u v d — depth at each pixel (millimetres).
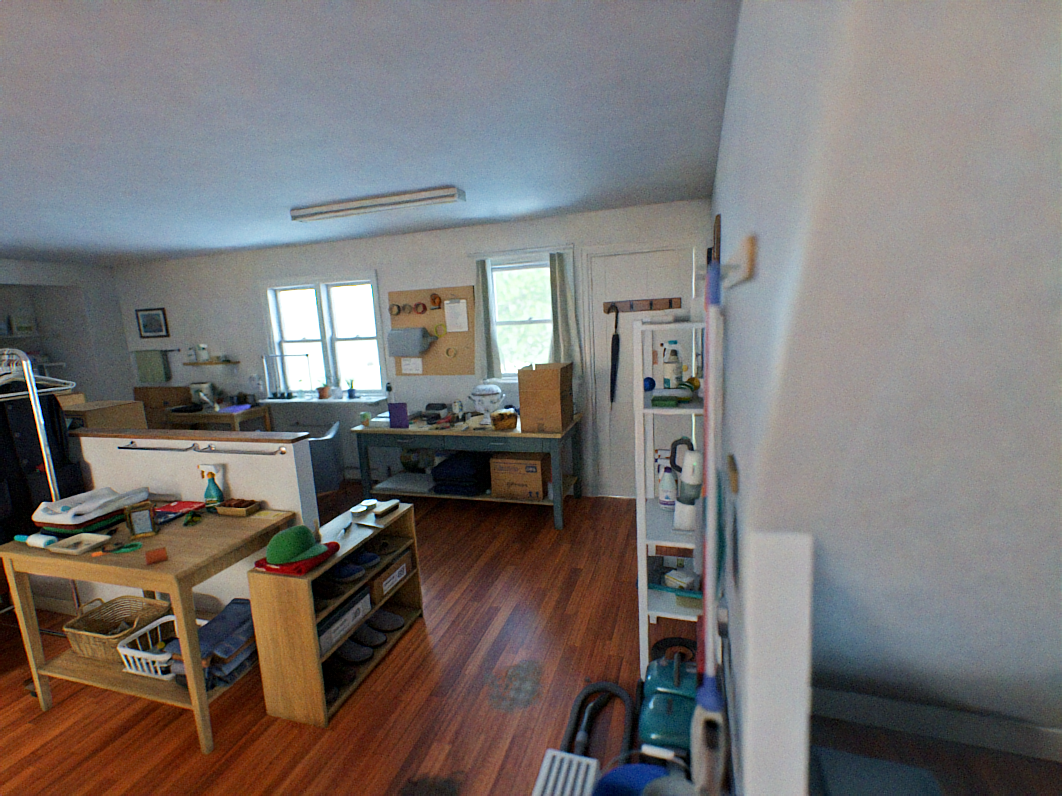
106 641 2214
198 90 1638
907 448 696
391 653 2489
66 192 2725
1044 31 331
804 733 1030
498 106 1875
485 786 1768
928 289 494
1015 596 1002
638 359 1938
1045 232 431
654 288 3968
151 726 2136
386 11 1270
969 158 396
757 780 1079
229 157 2282
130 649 2129
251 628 2157
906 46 349
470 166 2601
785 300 566
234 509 2325
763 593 1007
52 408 2624
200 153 2215
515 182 2968
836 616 1297
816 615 1321
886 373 592
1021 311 495
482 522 3981
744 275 974
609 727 1982
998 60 346
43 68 1473
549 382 3597
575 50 1507
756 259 944
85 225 3551
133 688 2073
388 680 2306
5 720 2234
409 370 4728
